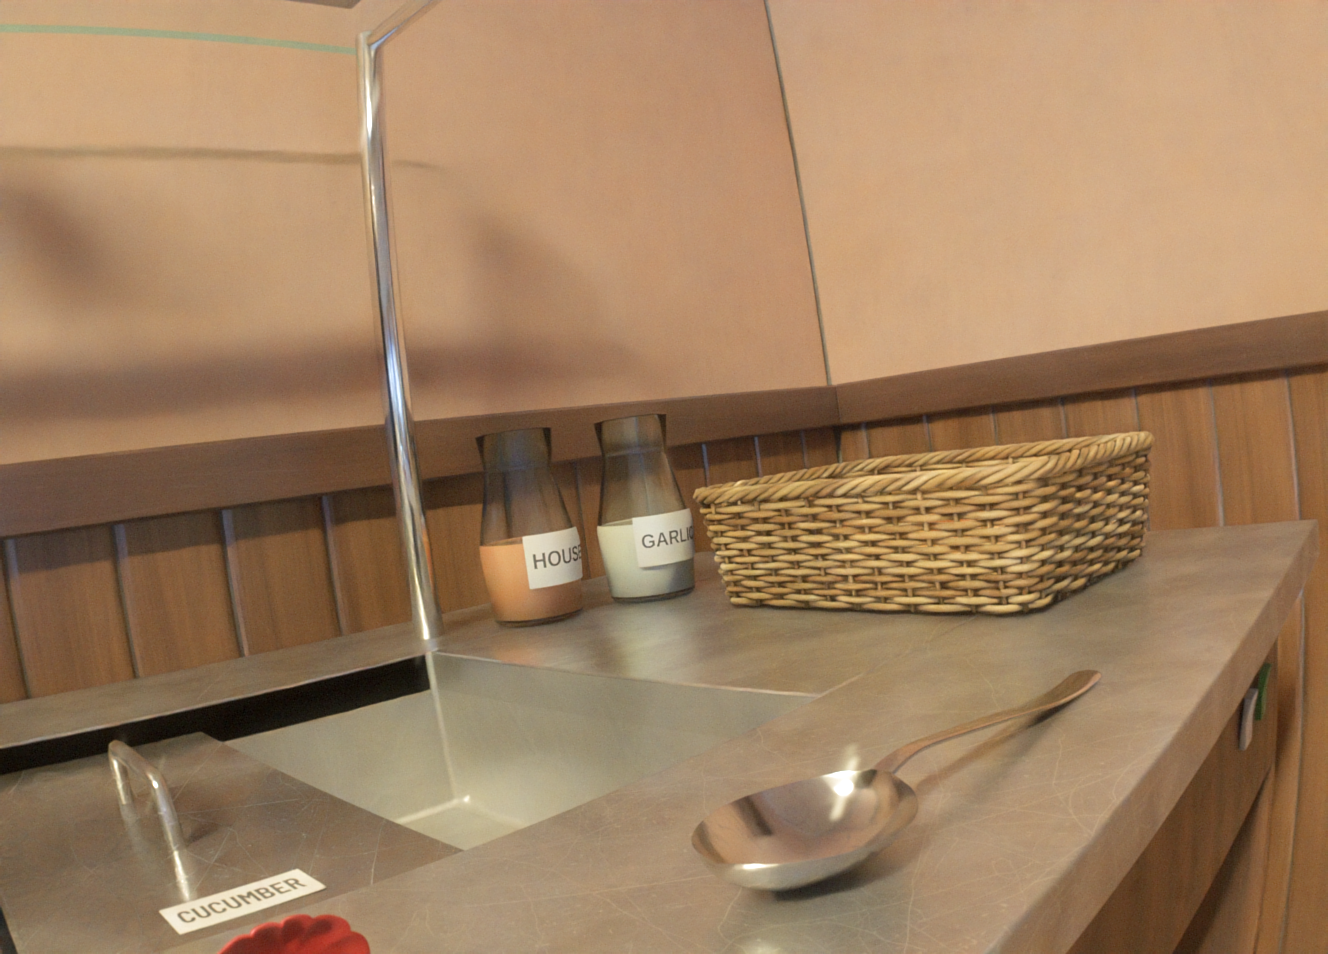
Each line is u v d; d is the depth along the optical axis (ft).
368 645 2.427
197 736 1.763
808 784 0.941
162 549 2.287
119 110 2.252
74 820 1.235
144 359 2.300
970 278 3.842
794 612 2.188
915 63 3.880
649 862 0.920
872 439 4.252
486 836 2.028
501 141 3.205
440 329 2.983
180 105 2.387
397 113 2.915
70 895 0.950
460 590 2.940
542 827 1.050
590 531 3.328
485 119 3.162
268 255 2.580
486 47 3.183
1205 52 2.982
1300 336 2.834
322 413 2.675
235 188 2.511
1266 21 2.779
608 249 3.514
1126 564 2.028
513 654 2.116
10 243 2.029
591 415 3.292
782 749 1.229
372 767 2.119
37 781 1.436
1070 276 3.528
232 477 2.390
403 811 2.160
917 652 1.632
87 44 2.172
